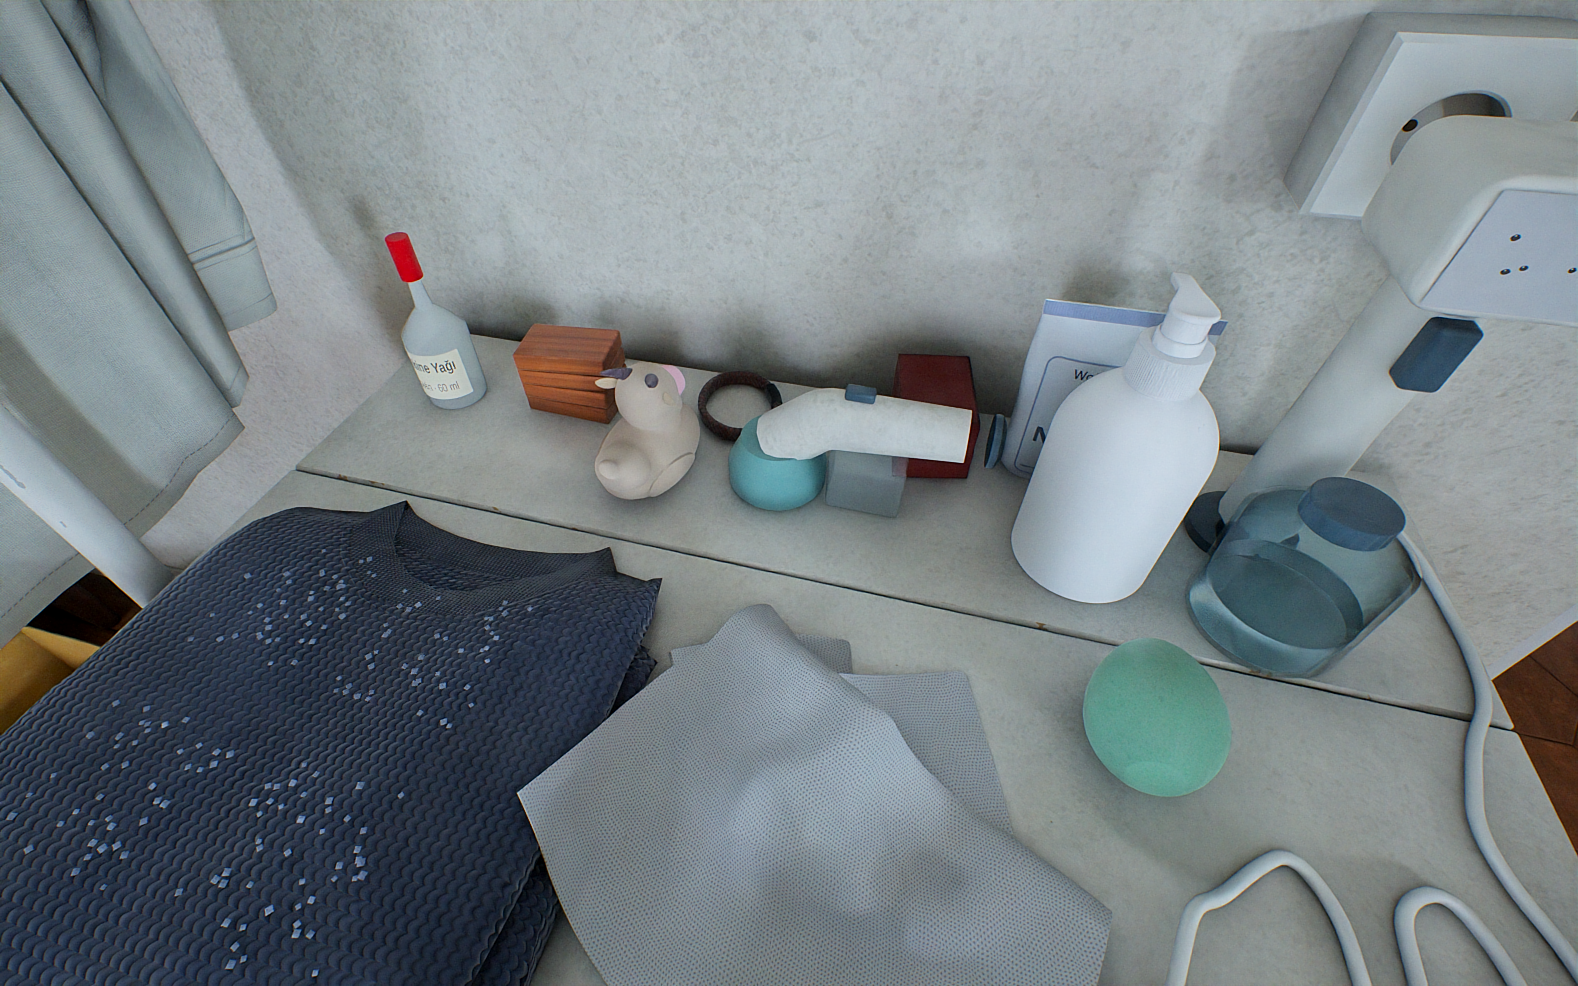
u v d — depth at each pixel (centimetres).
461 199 54.9
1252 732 35.2
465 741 32.0
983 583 42.0
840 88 41.9
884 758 31.3
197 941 25.4
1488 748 34.3
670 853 31.7
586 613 37.7
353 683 35.0
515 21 44.5
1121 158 40.4
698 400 53.2
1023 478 48.1
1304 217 39.9
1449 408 45.0
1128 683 31.5
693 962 28.7
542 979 28.6
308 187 58.3
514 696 34.0
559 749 32.2
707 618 40.7
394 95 50.4
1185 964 26.7
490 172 52.5
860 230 47.7
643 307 57.3
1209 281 43.7
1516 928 29.0
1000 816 32.5
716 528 45.6
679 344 58.9
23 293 41.1
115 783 30.2
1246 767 34.0
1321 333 44.0
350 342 70.5
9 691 103.9
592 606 38.1
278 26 49.2
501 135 50.2
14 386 41.6
